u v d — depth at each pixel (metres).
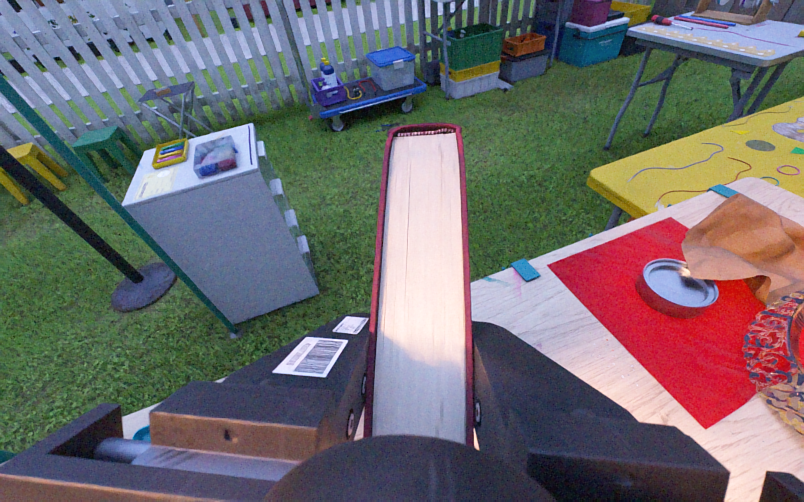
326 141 2.427
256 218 1.066
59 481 0.054
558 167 1.851
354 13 2.577
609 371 0.358
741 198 0.405
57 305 1.559
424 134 0.162
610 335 0.386
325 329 0.125
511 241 1.512
